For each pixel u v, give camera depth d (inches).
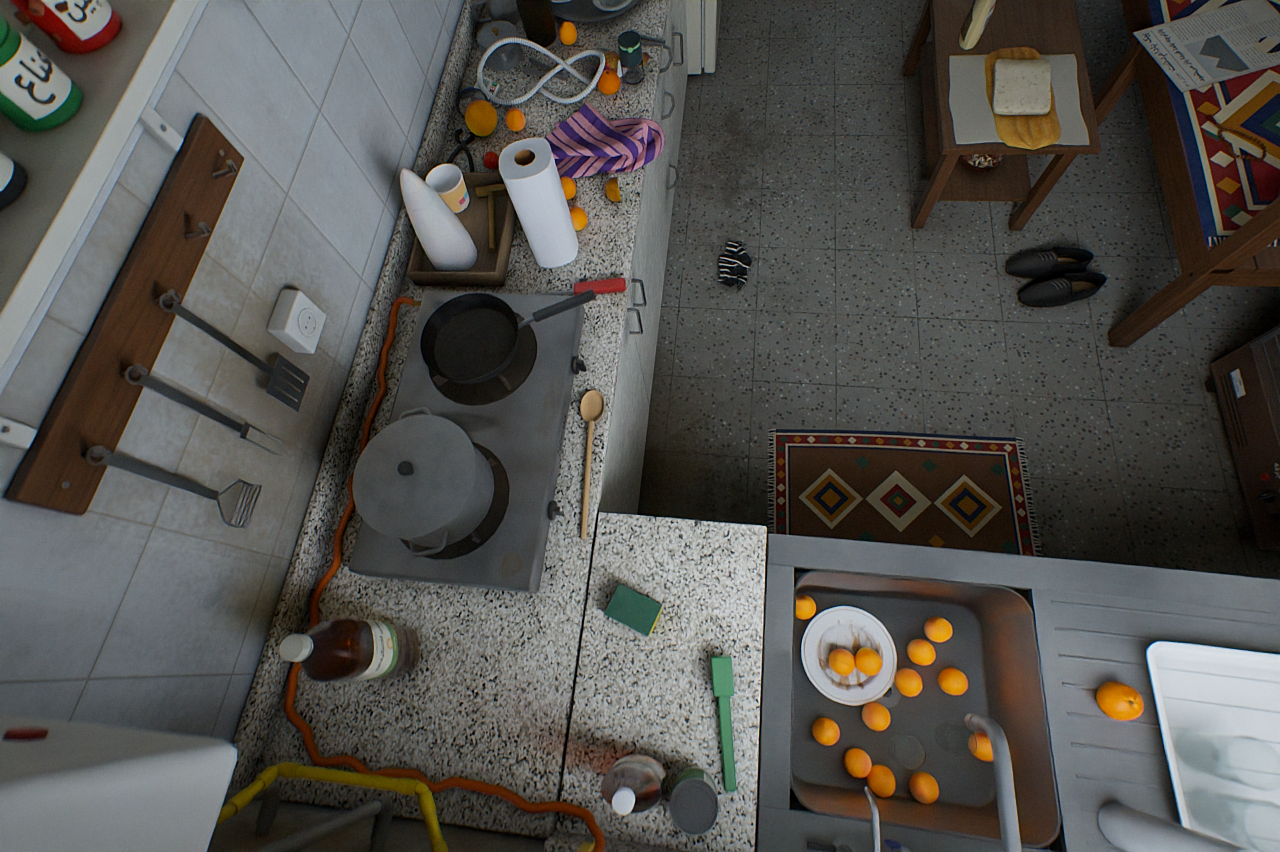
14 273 22.10
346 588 46.62
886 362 86.91
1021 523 76.94
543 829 39.59
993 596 45.21
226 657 39.79
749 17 115.17
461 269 55.49
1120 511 76.65
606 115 62.13
